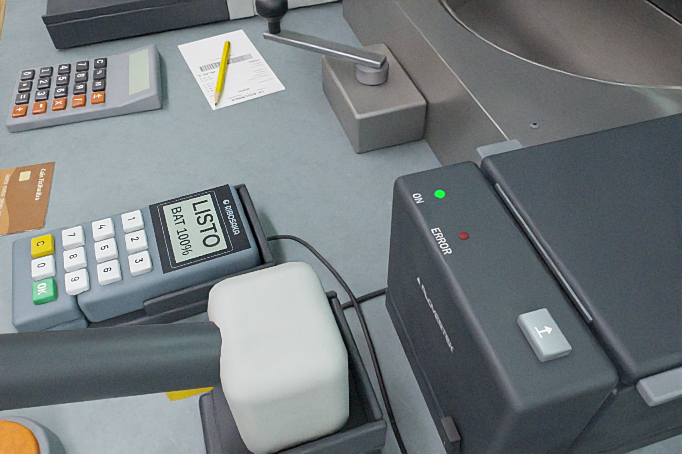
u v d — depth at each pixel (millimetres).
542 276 266
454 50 469
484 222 290
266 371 230
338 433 265
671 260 271
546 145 329
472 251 277
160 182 509
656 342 242
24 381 206
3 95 603
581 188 305
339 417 267
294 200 490
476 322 251
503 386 232
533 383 230
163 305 390
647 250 275
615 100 419
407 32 516
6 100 597
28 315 364
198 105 585
